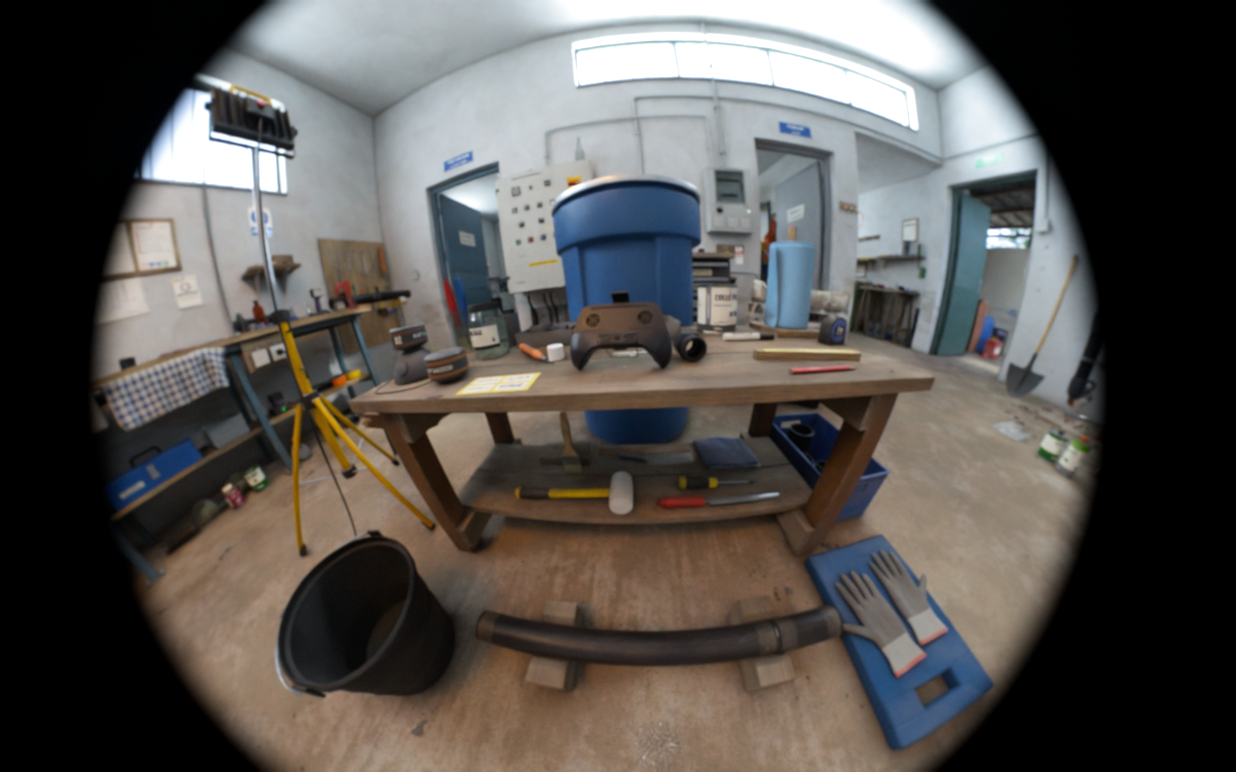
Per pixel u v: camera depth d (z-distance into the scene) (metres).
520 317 2.250
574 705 0.260
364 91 1.021
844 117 1.041
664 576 0.498
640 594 0.464
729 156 1.460
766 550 0.501
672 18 0.891
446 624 0.352
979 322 1.440
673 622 0.393
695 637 0.291
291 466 0.863
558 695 0.277
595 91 1.333
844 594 0.305
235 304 0.741
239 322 0.687
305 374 0.465
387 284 2.126
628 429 0.956
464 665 0.312
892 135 0.955
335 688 0.118
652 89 1.282
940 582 0.229
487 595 0.469
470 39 0.937
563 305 2.162
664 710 0.240
